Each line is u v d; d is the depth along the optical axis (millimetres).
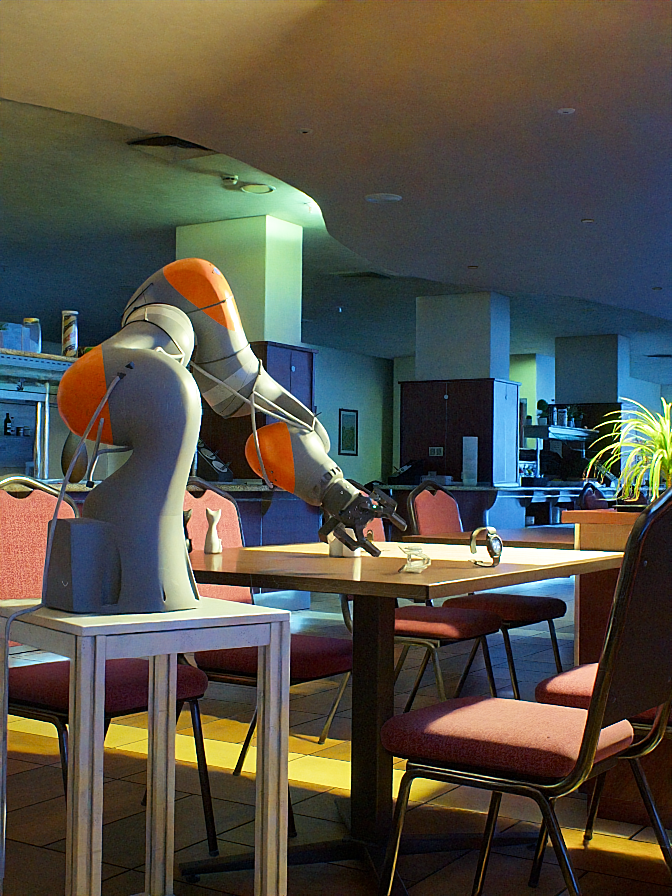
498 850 2997
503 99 5057
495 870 2842
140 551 1946
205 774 2951
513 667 4474
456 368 11502
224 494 3685
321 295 11760
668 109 5163
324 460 2436
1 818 1868
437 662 3956
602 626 3277
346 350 16704
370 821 2834
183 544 2020
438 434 11507
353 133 5580
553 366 17297
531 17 4162
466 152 5877
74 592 1906
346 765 3870
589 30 4275
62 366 6777
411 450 11660
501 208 7069
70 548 1915
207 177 7211
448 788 3597
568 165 6094
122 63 4677
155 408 1964
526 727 2219
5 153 6733
